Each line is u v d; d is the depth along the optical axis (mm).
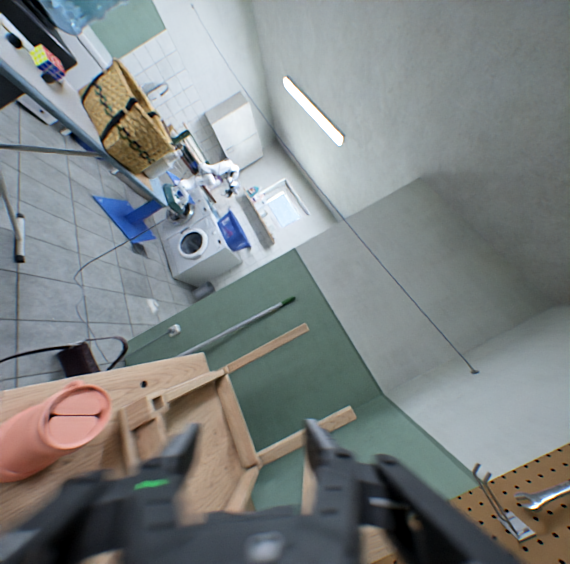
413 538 66
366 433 738
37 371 889
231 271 2883
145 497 53
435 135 1026
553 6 563
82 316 1189
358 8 1061
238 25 2089
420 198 1194
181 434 98
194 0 1832
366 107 1339
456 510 56
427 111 1004
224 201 3278
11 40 598
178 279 2453
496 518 322
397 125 1195
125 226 2006
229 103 2560
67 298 1162
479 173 931
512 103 727
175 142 2290
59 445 235
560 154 684
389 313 1053
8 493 235
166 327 1302
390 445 620
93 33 1661
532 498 306
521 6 610
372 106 1291
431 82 925
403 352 991
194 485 434
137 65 2007
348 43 1222
